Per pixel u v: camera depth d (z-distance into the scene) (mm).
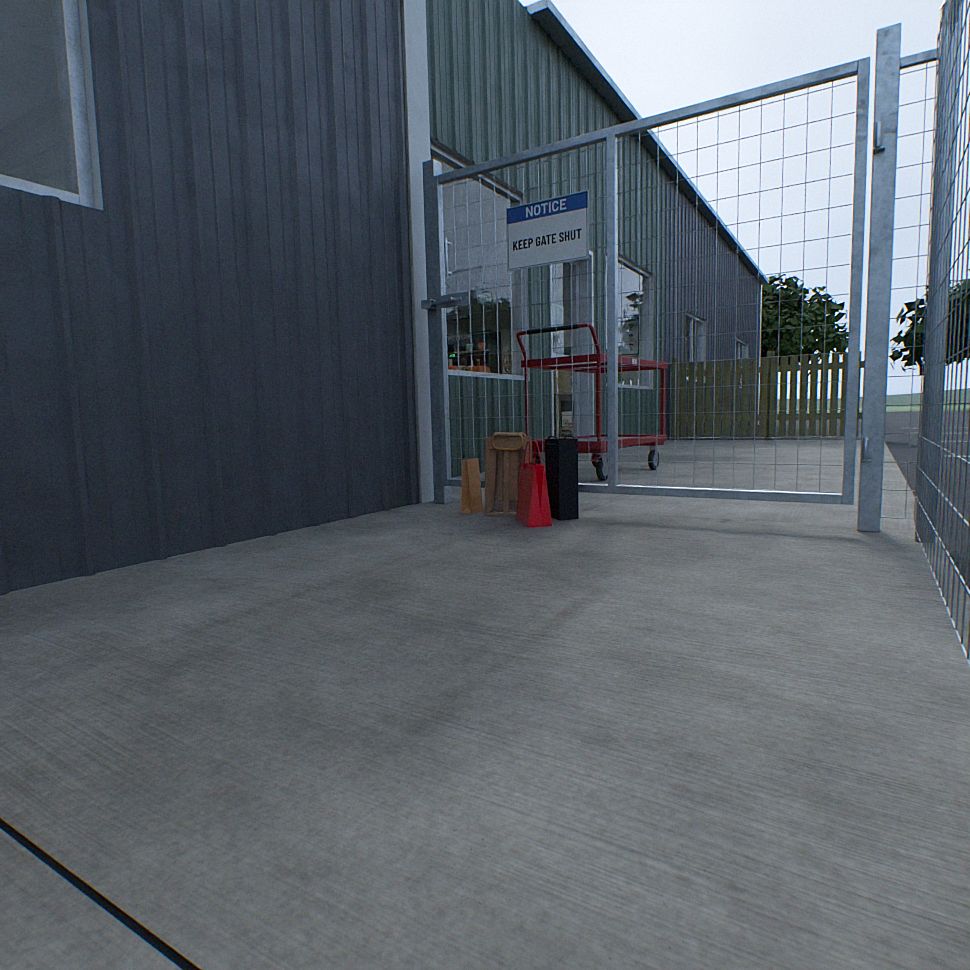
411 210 3072
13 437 1684
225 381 2241
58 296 1753
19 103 4801
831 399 8254
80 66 1827
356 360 2809
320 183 2586
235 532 2302
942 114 1646
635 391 8066
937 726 857
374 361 2914
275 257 2406
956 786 721
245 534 2340
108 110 1857
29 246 1697
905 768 760
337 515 2748
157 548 2035
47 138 4814
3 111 4914
